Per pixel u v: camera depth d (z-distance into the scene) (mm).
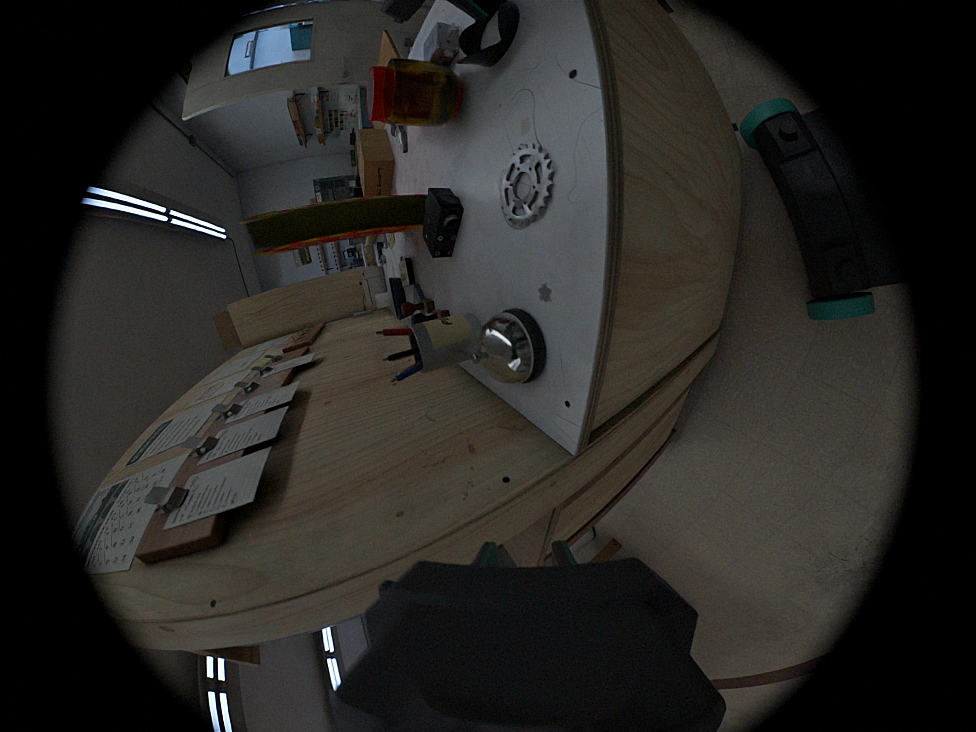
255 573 116
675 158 141
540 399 247
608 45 53
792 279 327
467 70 132
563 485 243
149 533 89
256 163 1789
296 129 1445
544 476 209
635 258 164
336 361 559
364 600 152
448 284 370
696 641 735
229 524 150
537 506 231
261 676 494
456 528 170
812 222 170
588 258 139
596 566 66
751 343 502
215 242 1516
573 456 226
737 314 520
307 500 189
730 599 591
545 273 180
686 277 247
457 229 277
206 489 161
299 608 116
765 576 451
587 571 64
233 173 1663
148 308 693
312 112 1365
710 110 142
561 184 130
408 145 324
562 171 124
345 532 163
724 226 302
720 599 644
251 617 93
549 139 118
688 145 145
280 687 536
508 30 71
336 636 1379
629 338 210
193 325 1206
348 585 133
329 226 272
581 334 169
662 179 143
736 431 604
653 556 1071
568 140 107
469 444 256
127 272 459
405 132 315
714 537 711
